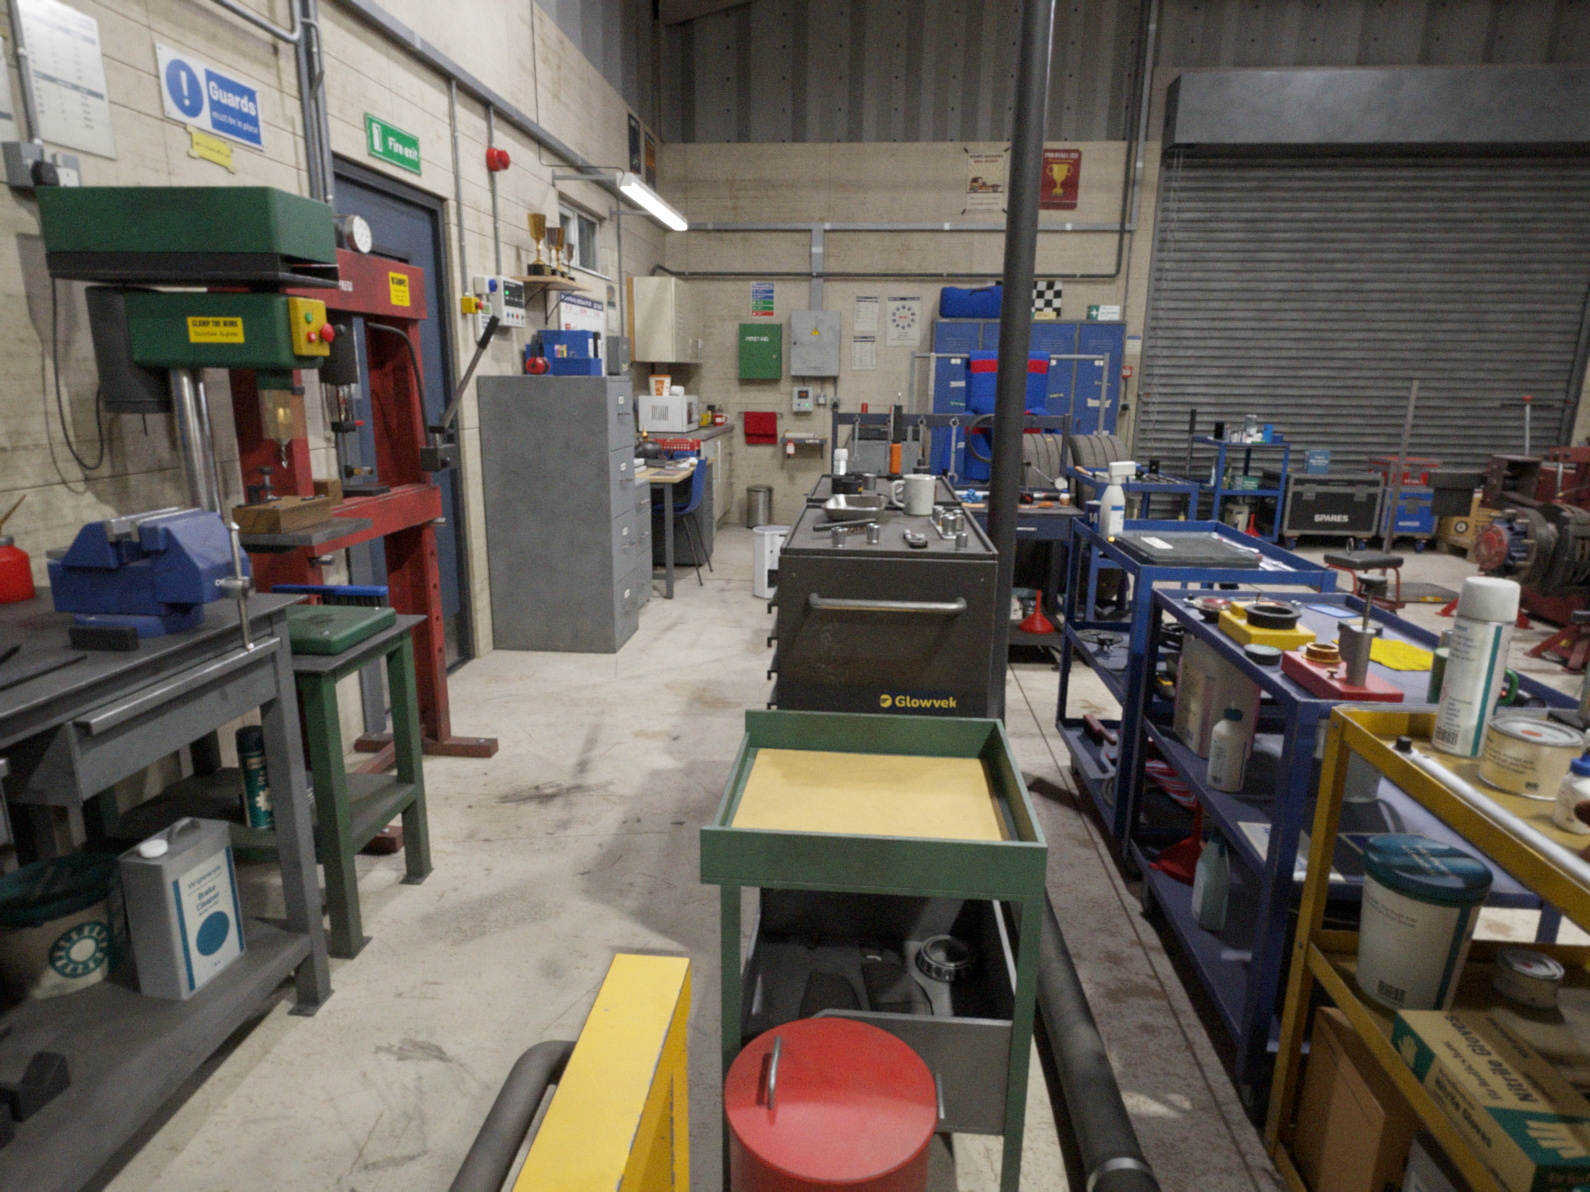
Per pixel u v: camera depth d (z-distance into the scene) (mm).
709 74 7669
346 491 2720
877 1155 1116
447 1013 1979
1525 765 1130
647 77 7409
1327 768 1344
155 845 1707
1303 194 7554
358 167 3284
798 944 1883
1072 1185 1579
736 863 1350
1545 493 4883
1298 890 1551
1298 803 1511
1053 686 4124
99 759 1395
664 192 7867
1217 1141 1674
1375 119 7013
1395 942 1267
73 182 2038
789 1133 1142
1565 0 7127
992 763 1773
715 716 3708
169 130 2369
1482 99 6925
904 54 7584
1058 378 7534
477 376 4240
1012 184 2826
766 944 1882
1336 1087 1351
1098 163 7547
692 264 7986
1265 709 2388
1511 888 1589
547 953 2187
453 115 3905
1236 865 2305
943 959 1841
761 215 7848
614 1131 494
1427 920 1234
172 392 2046
